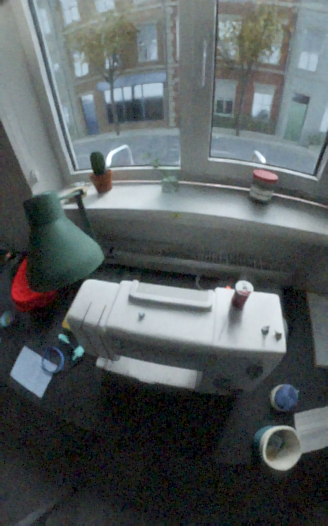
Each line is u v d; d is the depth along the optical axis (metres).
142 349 0.286
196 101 0.412
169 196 0.583
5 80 0.293
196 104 0.420
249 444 0.334
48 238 0.185
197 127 0.476
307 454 0.288
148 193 0.605
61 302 0.632
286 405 0.354
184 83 0.388
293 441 0.285
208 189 0.618
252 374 0.260
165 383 0.383
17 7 0.192
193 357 0.273
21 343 0.513
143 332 0.270
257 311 0.283
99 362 0.414
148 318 0.284
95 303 0.300
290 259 0.761
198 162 0.569
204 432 0.366
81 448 0.769
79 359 0.495
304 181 0.517
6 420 0.797
